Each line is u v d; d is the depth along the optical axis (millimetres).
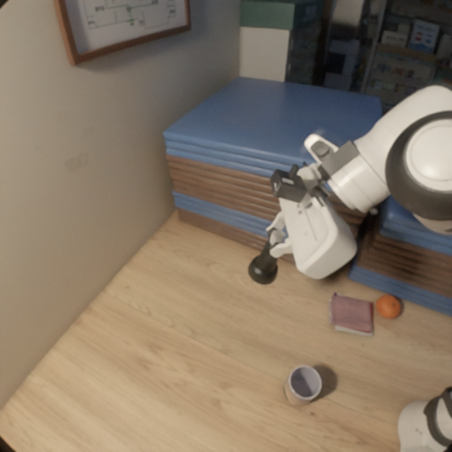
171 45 760
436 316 736
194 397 606
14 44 392
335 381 626
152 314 761
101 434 540
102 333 717
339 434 541
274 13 999
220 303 786
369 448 514
